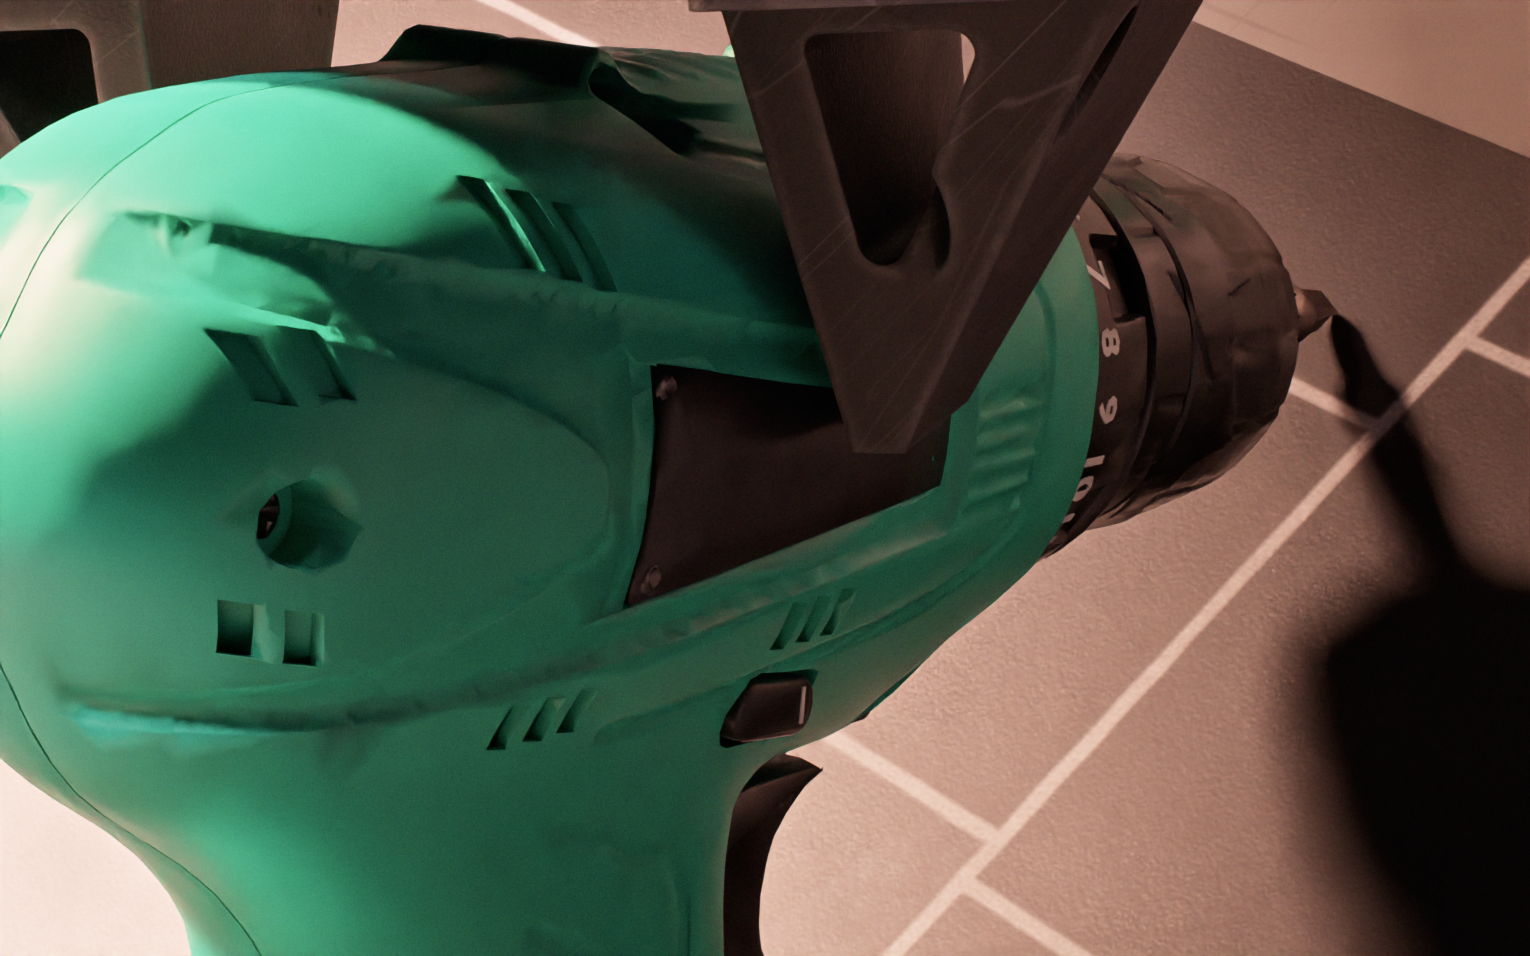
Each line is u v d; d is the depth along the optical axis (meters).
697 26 0.507
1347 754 0.395
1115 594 0.420
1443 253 0.435
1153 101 0.468
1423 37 0.460
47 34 0.319
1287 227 0.446
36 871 0.451
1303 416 0.427
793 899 0.409
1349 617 0.407
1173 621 0.415
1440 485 0.414
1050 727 0.411
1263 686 0.405
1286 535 0.417
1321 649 0.405
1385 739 0.395
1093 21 0.249
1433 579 0.406
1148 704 0.409
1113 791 0.403
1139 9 0.258
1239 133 0.459
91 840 0.451
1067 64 0.252
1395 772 0.392
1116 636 0.416
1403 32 0.462
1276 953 0.383
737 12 0.259
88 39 0.302
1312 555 0.414
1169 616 0.415
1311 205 0.447
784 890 0.410
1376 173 0.447
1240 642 0.410
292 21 0.322
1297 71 0.462
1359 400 0.426
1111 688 0.412
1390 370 0.427
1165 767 0.403
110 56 0.301
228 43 0.312
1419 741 0.393
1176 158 0.460
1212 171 0.456
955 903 0.401
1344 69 0.461
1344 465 0.420
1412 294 0.433
